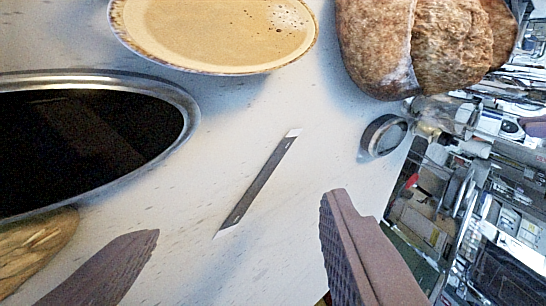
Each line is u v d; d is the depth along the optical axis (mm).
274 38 87
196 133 107
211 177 118
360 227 68
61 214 76
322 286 240
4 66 64
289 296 198
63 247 82
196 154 109
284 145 144
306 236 196
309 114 162
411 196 2123
